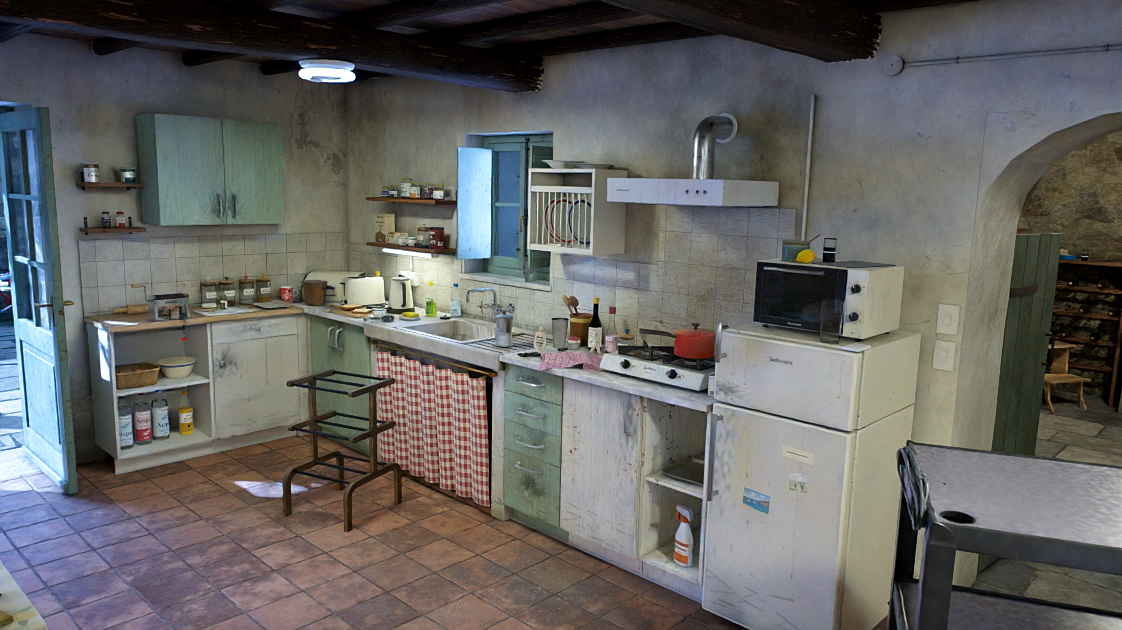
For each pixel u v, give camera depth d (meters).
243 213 5.006
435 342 4.265
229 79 5.135
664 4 2.254
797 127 3.377
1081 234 6.910
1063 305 7.055
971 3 2.871
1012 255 3.338
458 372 4.230
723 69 3.592
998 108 2.844
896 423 3.002
